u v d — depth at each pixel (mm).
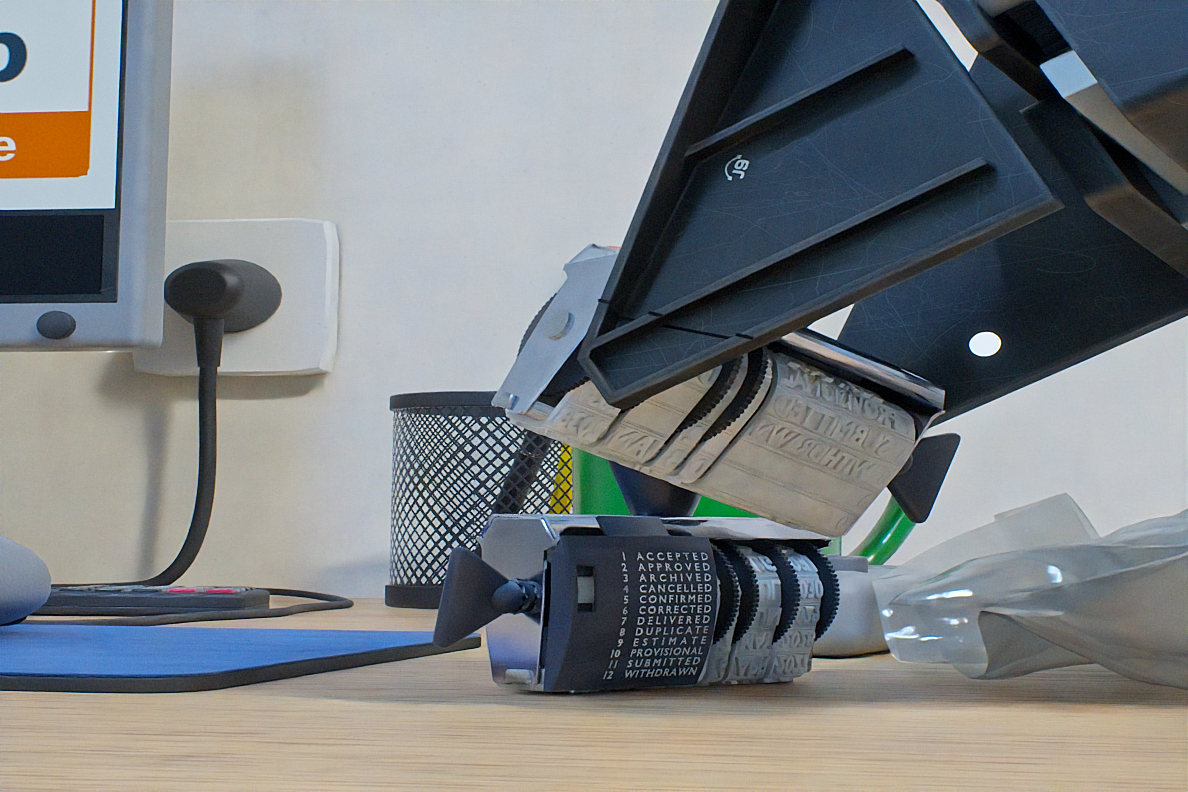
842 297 340
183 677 393
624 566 397
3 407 1044
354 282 1018
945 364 410
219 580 1016
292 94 1032
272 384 1021
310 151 1028
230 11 1042
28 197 858
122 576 1025
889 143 345
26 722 329
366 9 1030
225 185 1034
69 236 853
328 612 805
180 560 968
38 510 1036
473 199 1011
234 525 1017
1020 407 957
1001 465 956
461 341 1006
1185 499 940
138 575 1024
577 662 390
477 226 1010
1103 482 947
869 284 338
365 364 1013
